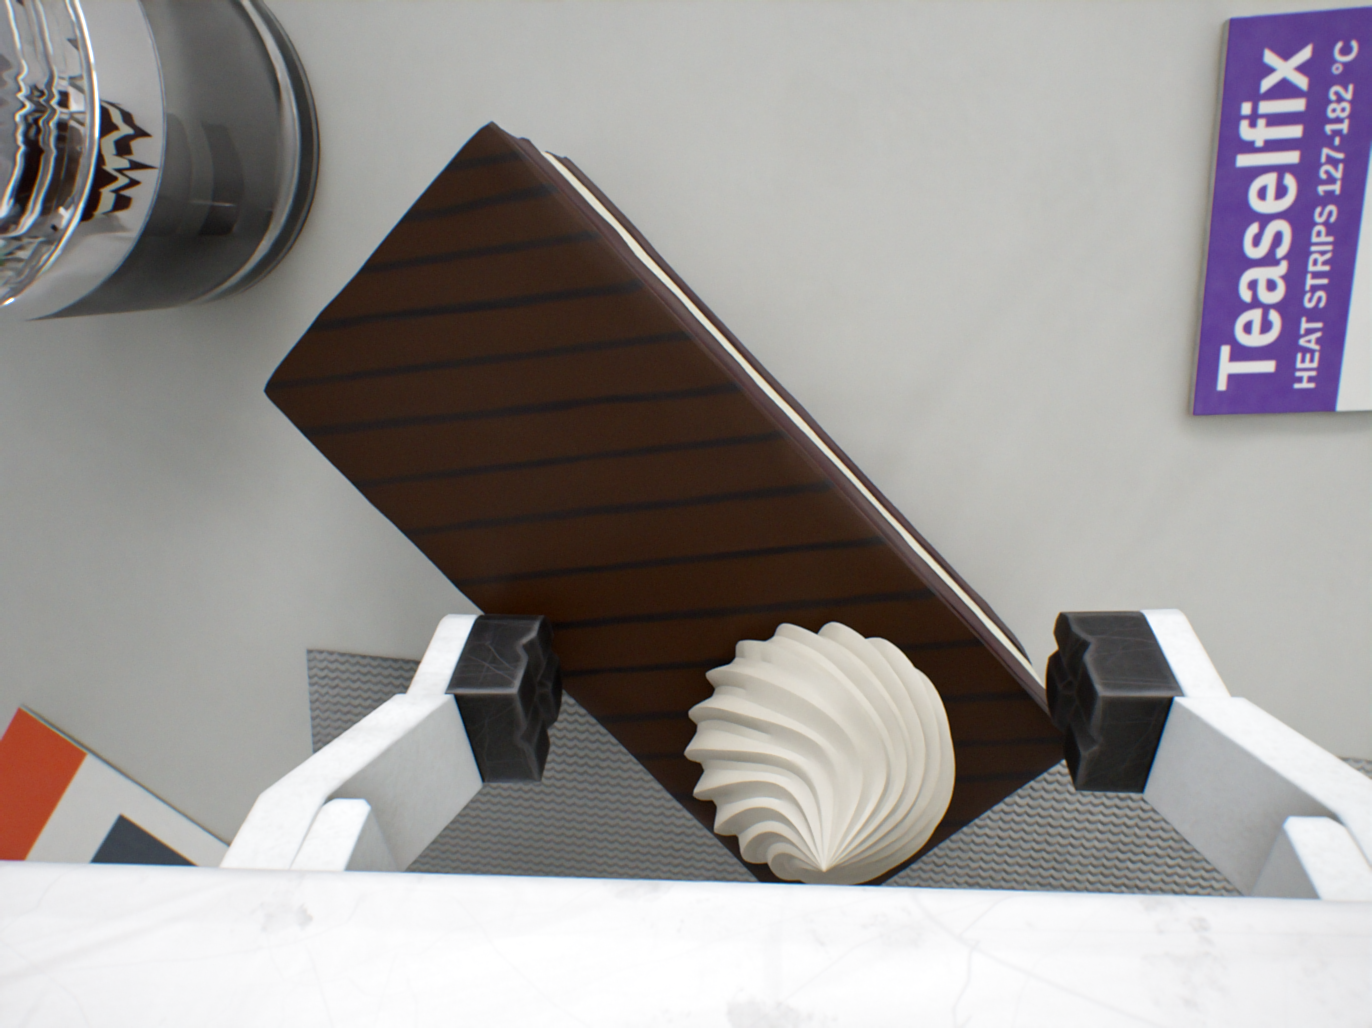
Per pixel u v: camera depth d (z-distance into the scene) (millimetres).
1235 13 138
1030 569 165
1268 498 156
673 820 187
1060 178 147
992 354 156
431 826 116
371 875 84
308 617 186
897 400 160
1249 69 138
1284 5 137
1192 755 103
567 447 126
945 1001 69
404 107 157
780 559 126
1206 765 101
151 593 189
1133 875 177
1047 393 156
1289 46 137
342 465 131
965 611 134
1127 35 141
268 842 95
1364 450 152
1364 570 157
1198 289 149
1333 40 136
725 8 147
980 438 160
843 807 108
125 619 191
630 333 120
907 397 159
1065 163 147
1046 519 162
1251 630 162
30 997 75
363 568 181
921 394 159
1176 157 144
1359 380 148
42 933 80
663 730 136
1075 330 153
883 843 111
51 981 76
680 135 153
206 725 196
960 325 155
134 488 183
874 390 160
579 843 191
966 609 138
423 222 120
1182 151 144
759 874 140
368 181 161
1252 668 164
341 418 129
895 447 162
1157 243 148
